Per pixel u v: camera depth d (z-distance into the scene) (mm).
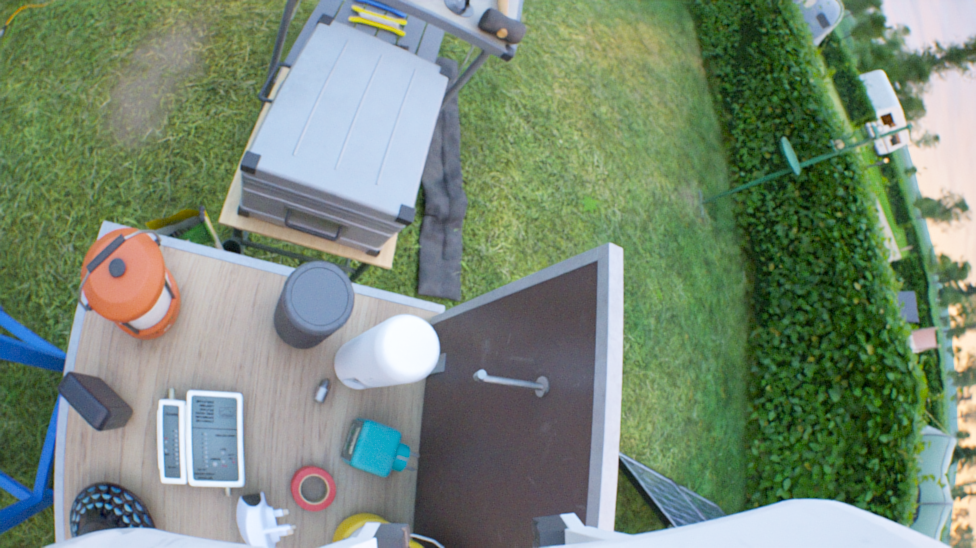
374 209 676
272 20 1168
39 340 596
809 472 2029
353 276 1001
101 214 813
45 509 585
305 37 965
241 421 410
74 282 751
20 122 606
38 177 671
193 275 420
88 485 279
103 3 751
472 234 1564
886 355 1756
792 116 2402
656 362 2073
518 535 355
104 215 819
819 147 2303
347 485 494
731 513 2239
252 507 355
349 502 490
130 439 345
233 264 453
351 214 691
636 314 2024
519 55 1898
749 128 2791
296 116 605
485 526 398
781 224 2494
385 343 357
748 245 2730
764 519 91
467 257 1535
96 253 249
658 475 1899
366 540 114
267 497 432
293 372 481
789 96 2431
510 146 1717
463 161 1593
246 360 448
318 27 641
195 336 414
